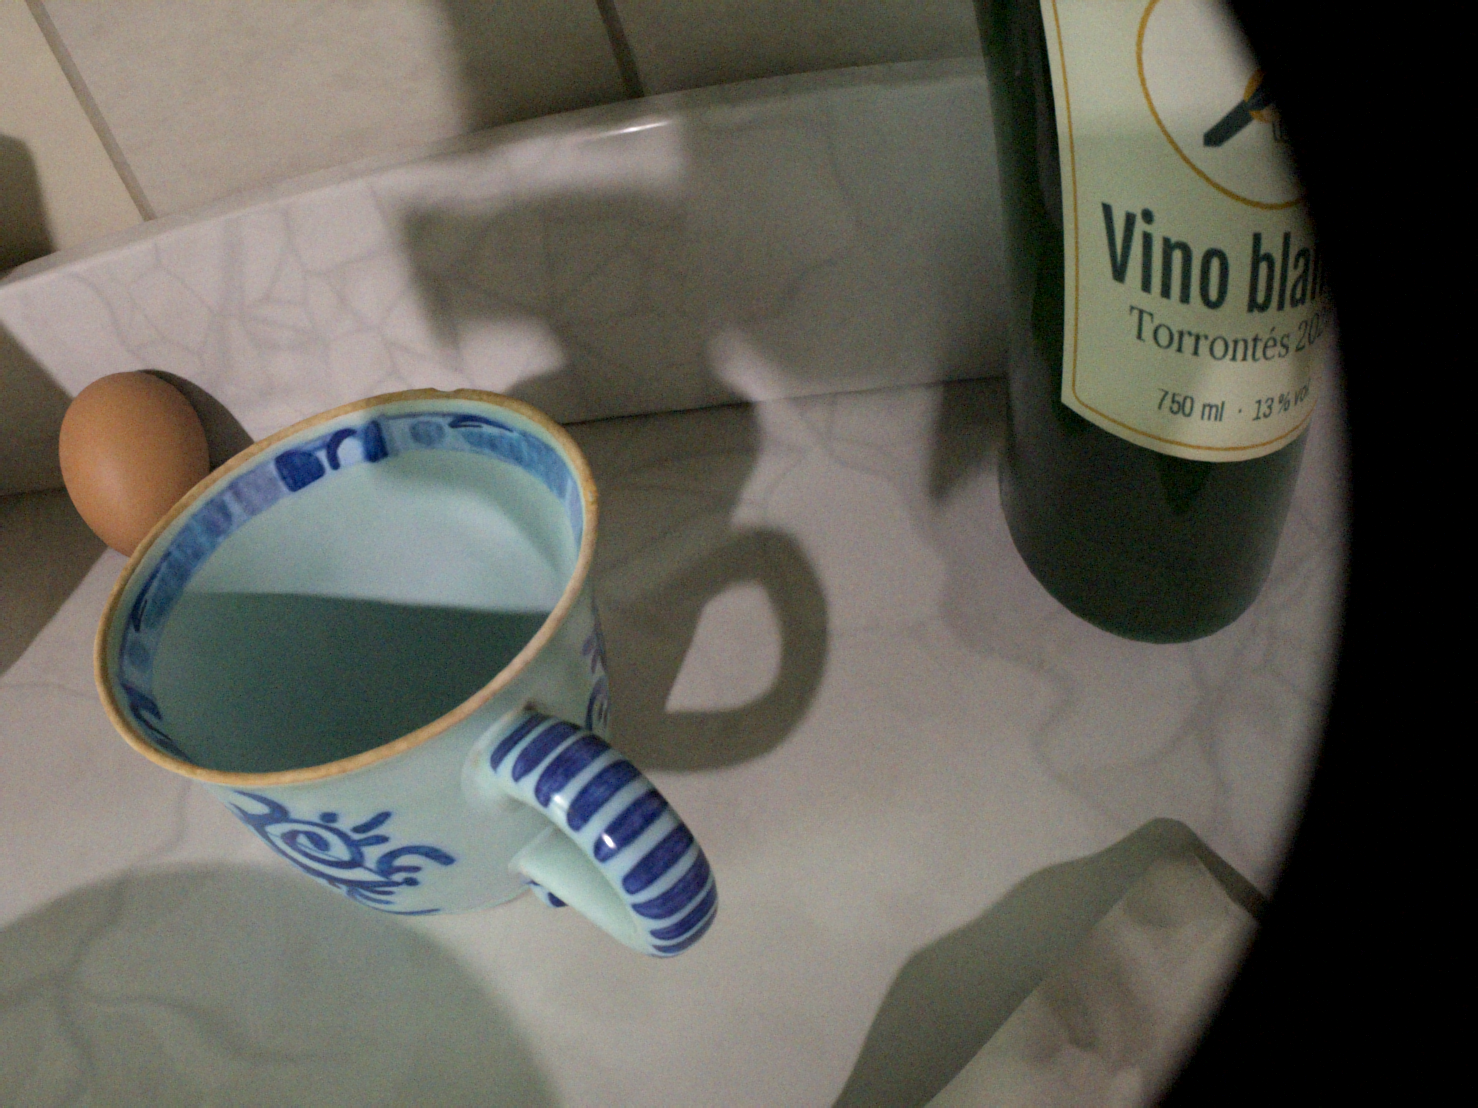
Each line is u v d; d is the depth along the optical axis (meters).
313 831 0.125
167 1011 0.166
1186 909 0.081
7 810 0.228
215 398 0.289
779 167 0.184
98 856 0.205
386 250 0.236
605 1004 0.135
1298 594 0.104
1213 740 0.102
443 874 0.132
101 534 0.273
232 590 0.169
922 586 0.165
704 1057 0.120
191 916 0.183
